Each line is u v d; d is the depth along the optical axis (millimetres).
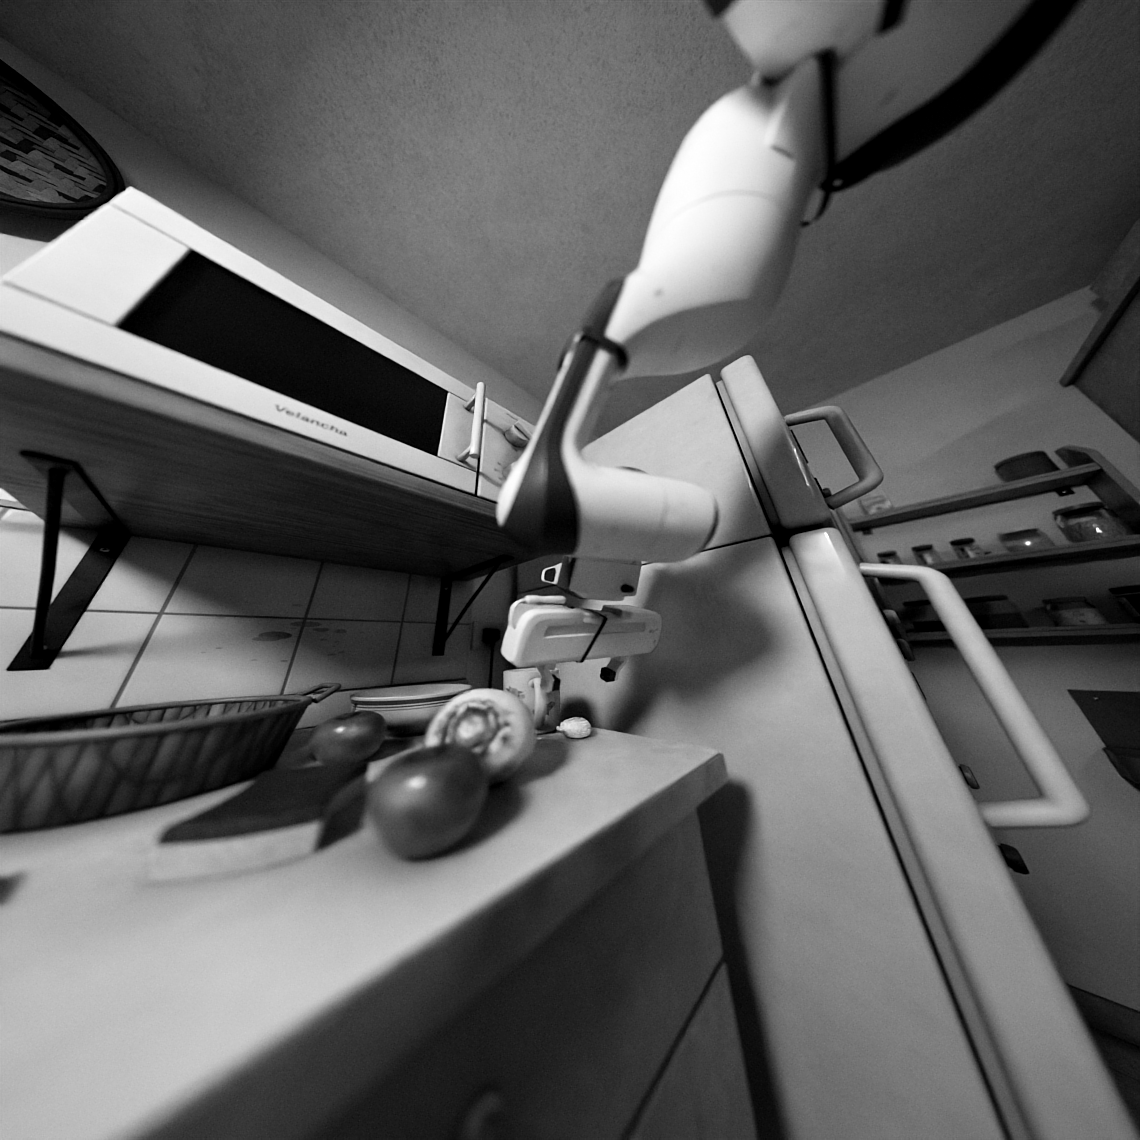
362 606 579
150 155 598
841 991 276
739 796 363
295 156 637
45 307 206
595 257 817
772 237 199
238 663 447
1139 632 673
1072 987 669
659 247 212
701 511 235
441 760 176
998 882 240
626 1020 187
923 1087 237
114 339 223
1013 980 225
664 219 215
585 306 933
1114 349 745
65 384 192
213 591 454
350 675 531
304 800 180
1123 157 674
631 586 319
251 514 368
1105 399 821
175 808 223
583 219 744
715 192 194
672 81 566
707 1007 231
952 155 664
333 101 575
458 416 433
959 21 156
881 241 803
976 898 244
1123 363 741
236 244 652
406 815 153
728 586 436
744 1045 307
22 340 196
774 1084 287
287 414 284
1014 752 796
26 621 347
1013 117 617
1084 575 796
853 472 1189
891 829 288
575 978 175
